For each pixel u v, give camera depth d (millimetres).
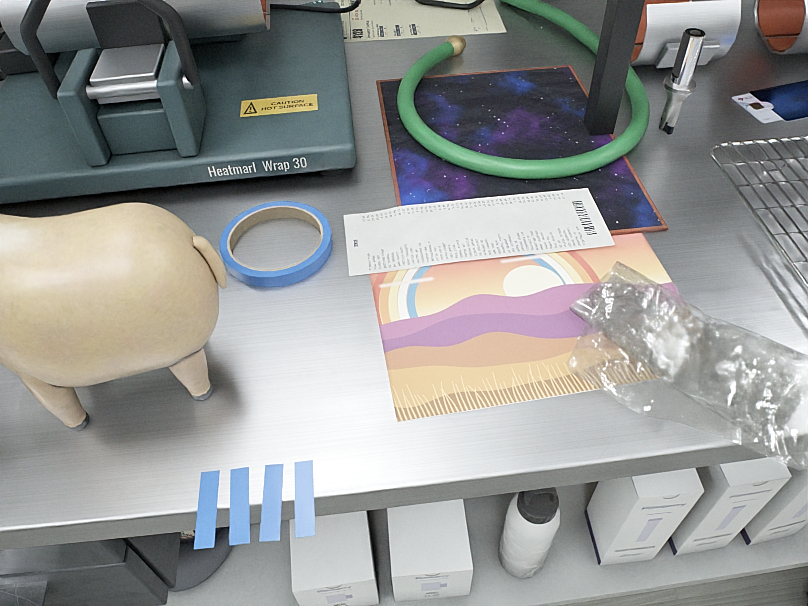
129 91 531
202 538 374
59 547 475
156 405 438
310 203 579
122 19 544
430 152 621
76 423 420
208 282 388
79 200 594
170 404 439
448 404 432
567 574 928
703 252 523
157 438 421
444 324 479
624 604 1082
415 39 788
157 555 580
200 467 406
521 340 467
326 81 647
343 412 431
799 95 679
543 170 575
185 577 929
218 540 965
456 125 651
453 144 599
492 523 984
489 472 398
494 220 551
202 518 383
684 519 894
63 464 409
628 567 932
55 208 587
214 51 700
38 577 514
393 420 425
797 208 530
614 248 529
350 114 610
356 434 419
